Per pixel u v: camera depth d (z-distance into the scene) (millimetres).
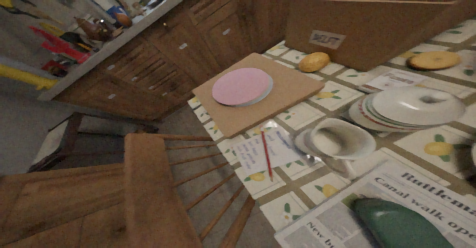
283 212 188
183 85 1181
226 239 195
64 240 466
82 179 638
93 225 547
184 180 244
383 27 173
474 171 142
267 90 257
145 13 652
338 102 231
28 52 823
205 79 1248
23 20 712
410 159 166
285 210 188
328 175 188
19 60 838
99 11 720
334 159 196
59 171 597
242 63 341
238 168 245
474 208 128
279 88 256
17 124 850
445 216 132
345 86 240
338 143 173
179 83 1134
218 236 787
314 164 201
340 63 263
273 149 234
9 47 771
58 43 621
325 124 145
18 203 458
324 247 154
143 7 749
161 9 631
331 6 201
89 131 1183
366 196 160
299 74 254
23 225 433
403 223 119
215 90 308
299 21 264
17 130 828
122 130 1489
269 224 720
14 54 803
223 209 248
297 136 201
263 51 1342
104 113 1485
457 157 151
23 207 458
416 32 155
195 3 697
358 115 176
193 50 925
